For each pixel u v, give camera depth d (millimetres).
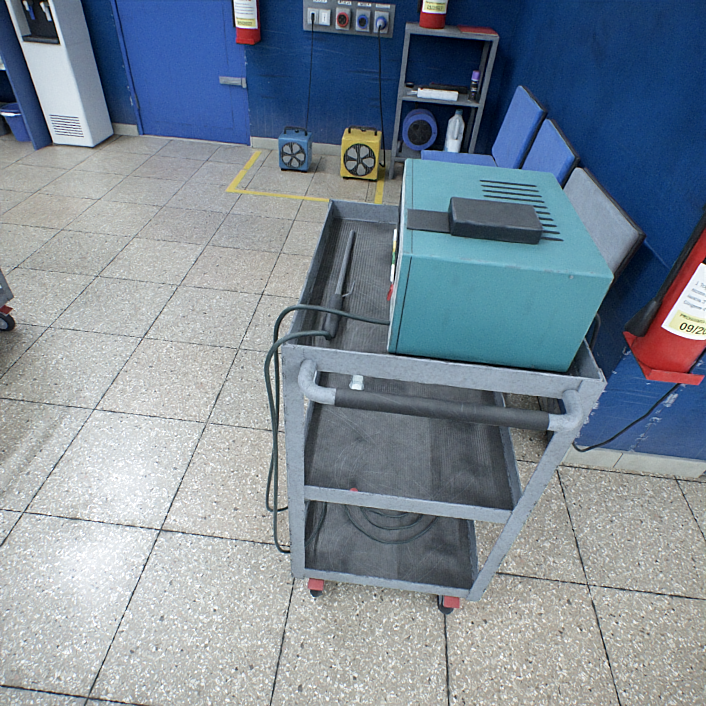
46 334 1940
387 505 904
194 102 3589
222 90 3515
